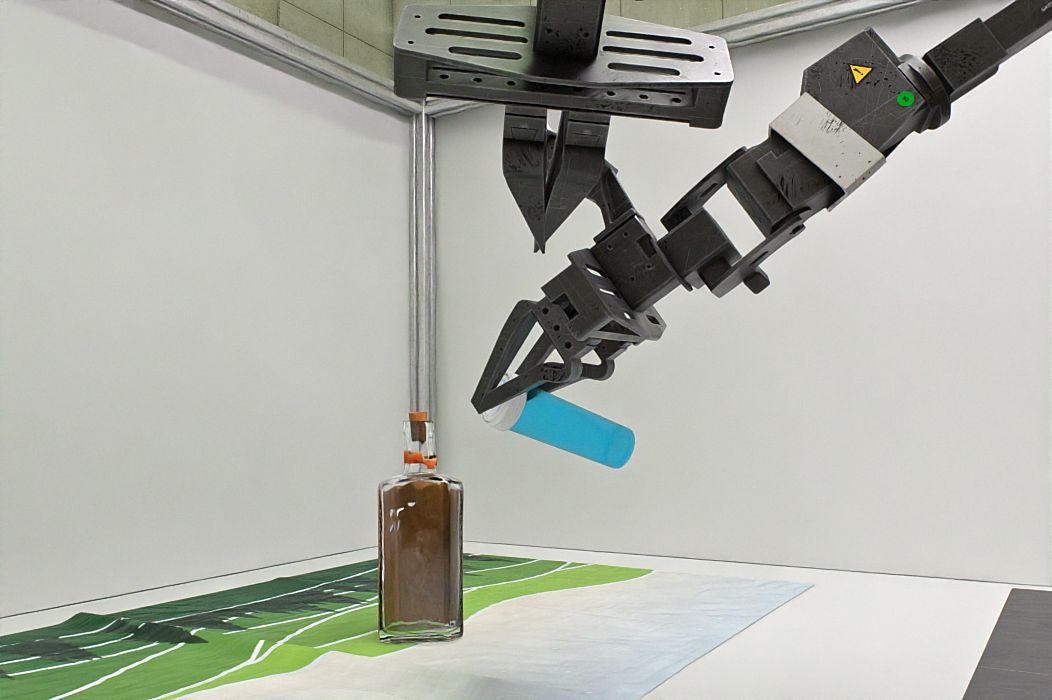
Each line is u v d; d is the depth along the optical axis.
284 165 1.200
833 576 1.032
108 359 0.971
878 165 0.484
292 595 0.954
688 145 1.205
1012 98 1.001
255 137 1.160
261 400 1.148
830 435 1.086
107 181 0.980
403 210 1.407
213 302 1.092
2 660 0.706
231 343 1.112
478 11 0.418
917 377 1.038
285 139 1.204
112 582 0.963
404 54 0.389
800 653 0.703
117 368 0.980
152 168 1.029
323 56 1.234
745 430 1.142
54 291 0.924
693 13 2.056
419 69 0.395
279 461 1.168
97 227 0.968
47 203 0.922
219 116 1.113
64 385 0.928
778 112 1.142
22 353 0.893
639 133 1.244
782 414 1.118
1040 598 0.675
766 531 1.121
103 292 0.970
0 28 0.890
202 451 1.068
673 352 1.200
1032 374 0.976
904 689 0.608
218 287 1.099
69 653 0.725
